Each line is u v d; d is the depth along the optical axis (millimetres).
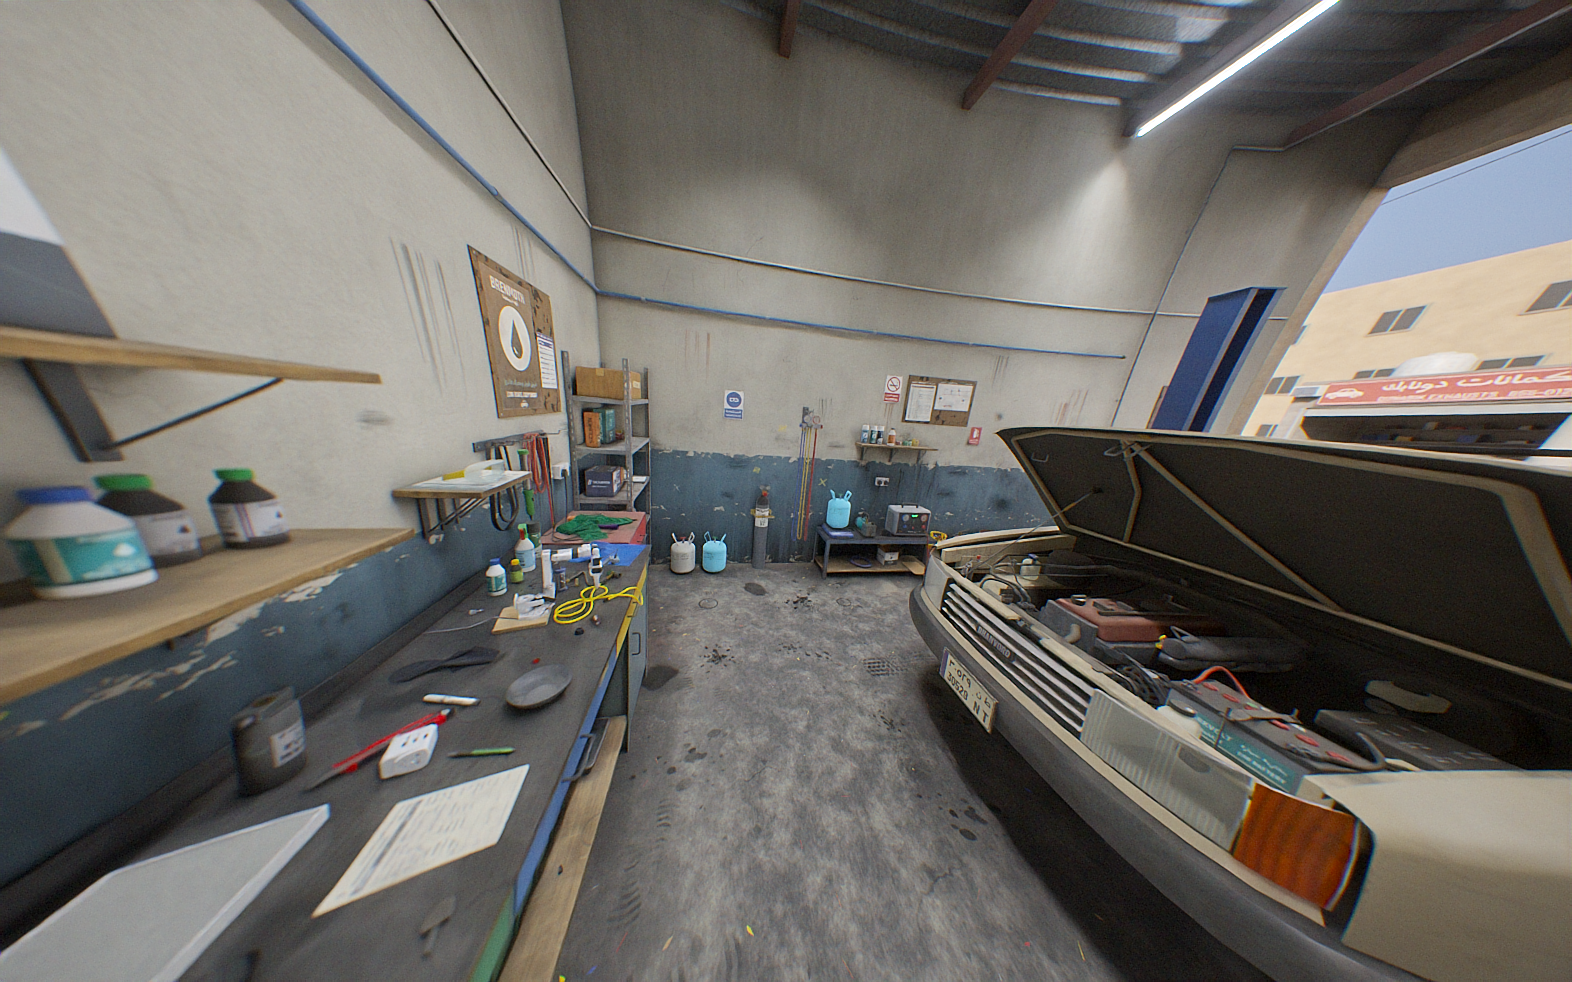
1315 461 1191
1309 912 1103
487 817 837
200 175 902
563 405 2510
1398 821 1024
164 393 828
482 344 1660
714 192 3182
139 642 596
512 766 931
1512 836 1021
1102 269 4070
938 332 3884
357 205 1178
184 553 760
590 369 2580
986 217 3688
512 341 1876
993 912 1513
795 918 1419
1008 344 4079
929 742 2125
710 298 3369
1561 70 3889
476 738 997
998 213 3702
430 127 1408
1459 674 1529
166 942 716
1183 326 4442
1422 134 4259
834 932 1401
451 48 1643
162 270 839
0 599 671
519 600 1423
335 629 1108
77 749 791
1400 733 1376
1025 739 1505
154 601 661
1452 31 3537
